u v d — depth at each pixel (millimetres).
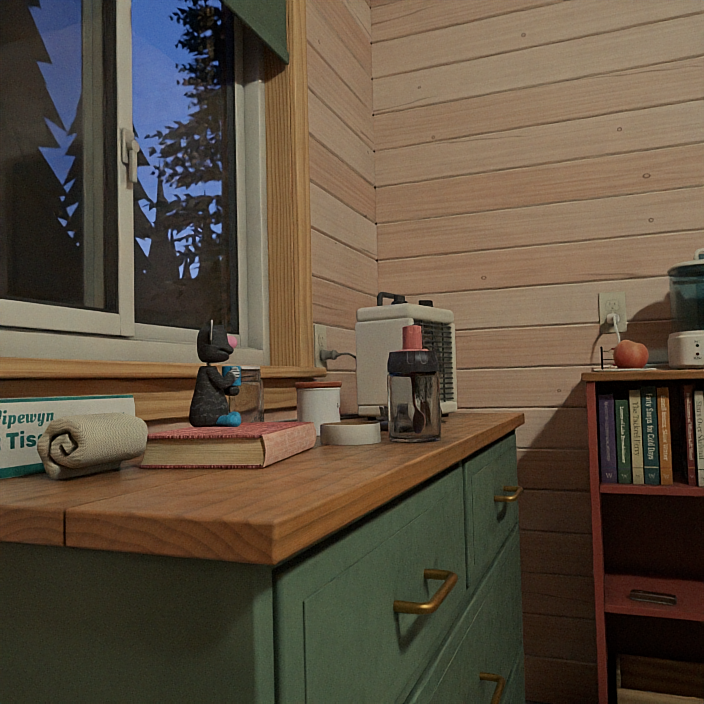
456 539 875
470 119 2020
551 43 1945
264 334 1530
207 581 406
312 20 1702
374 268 2087
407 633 655
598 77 1888
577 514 1871
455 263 2023
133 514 414
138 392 993
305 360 1544
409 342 862
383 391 1318
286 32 1561
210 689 403
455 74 2042
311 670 447
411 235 2077
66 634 445
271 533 378
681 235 1797
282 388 1433
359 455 708
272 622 411
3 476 587
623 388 1828
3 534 453
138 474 597
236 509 416
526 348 1937
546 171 1933
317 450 772
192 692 407
